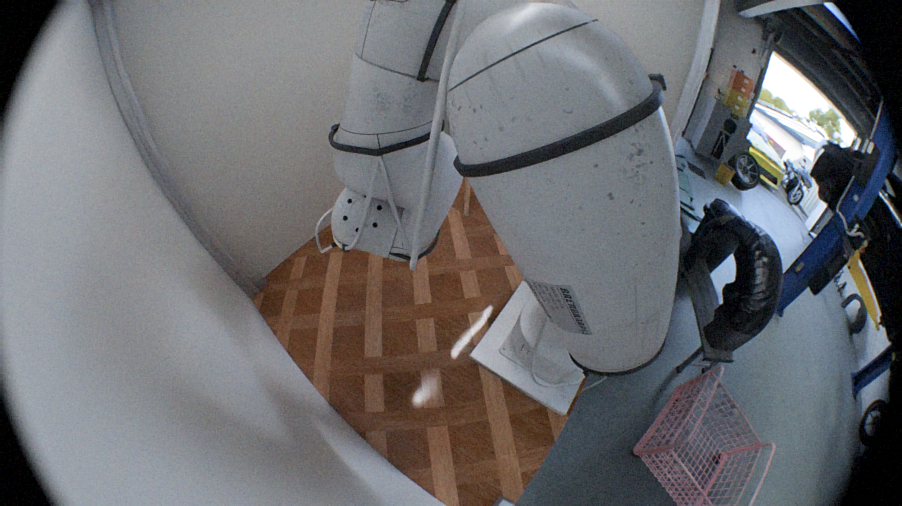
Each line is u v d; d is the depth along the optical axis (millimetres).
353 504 132
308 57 387
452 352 449
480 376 419
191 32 179
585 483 816
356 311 505
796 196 2347
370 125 167
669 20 272
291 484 101
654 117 52
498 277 552
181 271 192
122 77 111
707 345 921
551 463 909
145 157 210
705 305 1078
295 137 470
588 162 61
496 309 503
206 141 314
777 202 2559
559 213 75
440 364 435
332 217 269
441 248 609
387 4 102
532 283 115
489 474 311
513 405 383
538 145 63
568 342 148
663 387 1056
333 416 333
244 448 95
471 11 104
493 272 561
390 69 133
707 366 1005
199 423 77
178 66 197
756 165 2159
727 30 1619
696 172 2717
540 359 359
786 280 1095
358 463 227
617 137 55
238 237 459
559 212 74
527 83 54
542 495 812
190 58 207
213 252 395
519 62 53
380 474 243
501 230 99
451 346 457
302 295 528
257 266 531
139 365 60
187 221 324
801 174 2082
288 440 152
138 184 160
